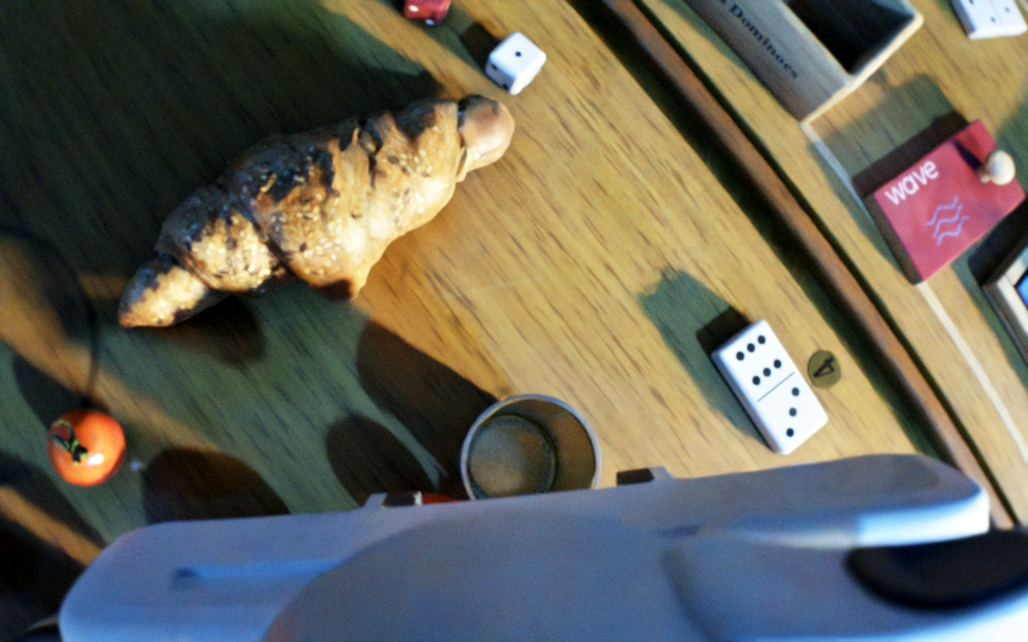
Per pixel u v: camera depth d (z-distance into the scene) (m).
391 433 0.347
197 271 0.310
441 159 0.328
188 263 0.309
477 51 0.372
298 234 0.305
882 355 0.391
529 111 0.373
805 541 0.146
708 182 0.383
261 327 0.343
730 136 0.388
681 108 0.398
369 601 0.093
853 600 0.096
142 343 0.334
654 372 0.368
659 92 0.397
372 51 0.364
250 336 0.342
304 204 0.304
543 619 0.081
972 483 0.162
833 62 0.349
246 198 0.305
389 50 0.365
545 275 0.365
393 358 0.350
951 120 0.414
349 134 0.318
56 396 0.325
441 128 0.329
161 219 0.340
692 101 0.388
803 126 0.395
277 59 0.356
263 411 0.339
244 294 0.320
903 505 0.149
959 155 0.399
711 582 0.093
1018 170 0.420
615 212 0.374
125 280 0.335
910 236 0.387
